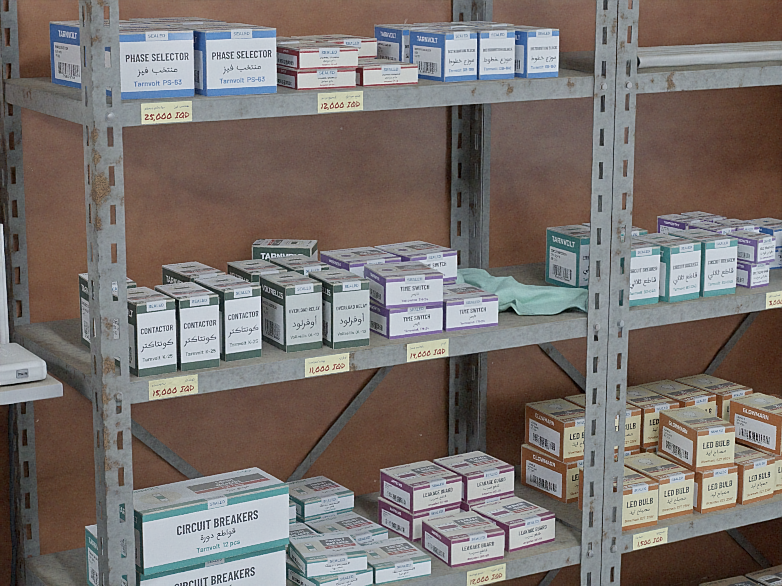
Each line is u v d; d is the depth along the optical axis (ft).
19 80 8.207
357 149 9.377
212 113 7.484
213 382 7.728
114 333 7.761
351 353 8.066
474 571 8.666
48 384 7.322
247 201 9.100
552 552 8.902
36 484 8.756
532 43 8.314
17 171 8.404
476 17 9.507
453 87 8.079
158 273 8.918
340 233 9.421
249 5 8.898
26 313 8.561
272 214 9.189
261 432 9.401
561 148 10.064
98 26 7.140
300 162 9.216
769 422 9.732
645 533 9.200
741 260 9.419
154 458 9.102
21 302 8.537
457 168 9.686
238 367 7.778
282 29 9.018
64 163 8.552
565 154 10.086
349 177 9.384
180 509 7.826
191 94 7.523
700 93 10.514
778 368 11.271
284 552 8.221
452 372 9.926
